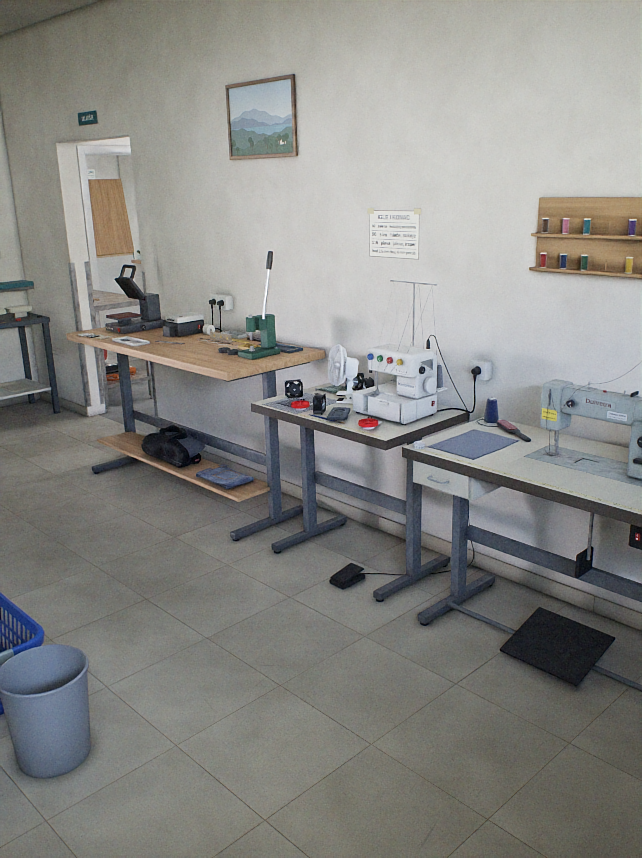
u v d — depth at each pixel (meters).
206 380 4.999
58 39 5.352
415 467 3.035
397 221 3.598
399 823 2.258
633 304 2.894
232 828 2.258
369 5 3.440
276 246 4.233
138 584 3.647
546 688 2.829
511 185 3.142
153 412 6.377
